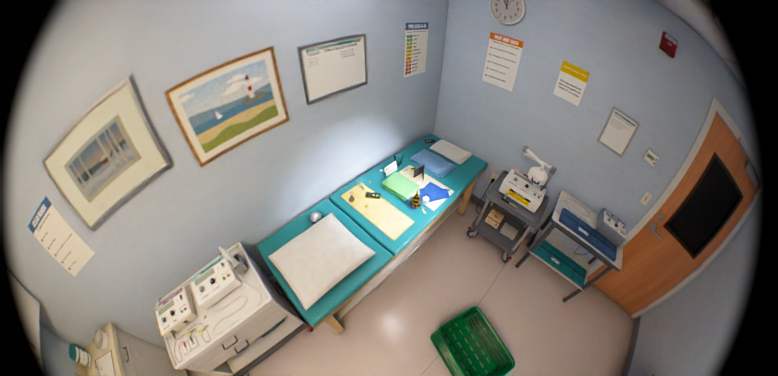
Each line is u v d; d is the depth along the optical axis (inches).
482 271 75.74
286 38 34.05
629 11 18.97
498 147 75.48
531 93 55.88
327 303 44.07
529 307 64.39
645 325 39.84
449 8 57.02
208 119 31.74
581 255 63.82
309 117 48.55
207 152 34.61
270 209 53.89
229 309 37.00
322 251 47.80
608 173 47.30
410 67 62.42
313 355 56.85
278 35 32.60
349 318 65.66
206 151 34.35
